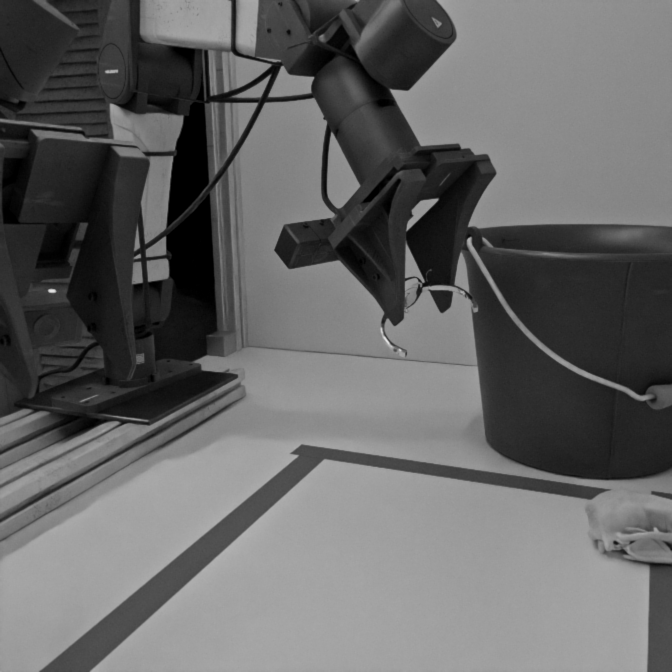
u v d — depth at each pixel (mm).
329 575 597
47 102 1971
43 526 687
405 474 785
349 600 563
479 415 960
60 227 424
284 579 593
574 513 693
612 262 673
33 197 392
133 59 741
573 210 1079
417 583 584
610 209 1060
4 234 362
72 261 2047
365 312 1238
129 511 713
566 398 741
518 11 1048
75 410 858
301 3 588
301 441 882
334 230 584
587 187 1065
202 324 2862
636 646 504
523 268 720
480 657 496
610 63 1019
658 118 1011
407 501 723
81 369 2131
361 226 572
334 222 595
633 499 611
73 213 416
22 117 2000
